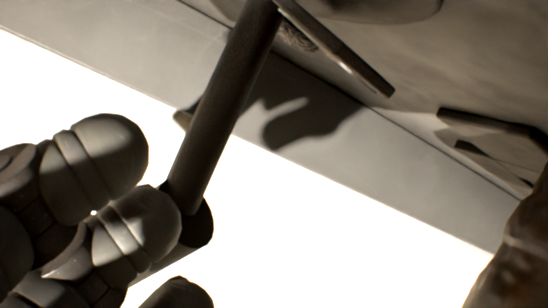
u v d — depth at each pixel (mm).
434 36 159
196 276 334
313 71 316
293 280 369
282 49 292
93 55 264
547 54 128
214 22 290
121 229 102
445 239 431
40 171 80
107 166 85
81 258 96
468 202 412
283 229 356
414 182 380
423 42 170
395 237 404
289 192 352
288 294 369
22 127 268
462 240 421
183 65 287
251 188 339
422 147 377
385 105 316
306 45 221
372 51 211
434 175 388
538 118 187
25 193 77
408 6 130
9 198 75
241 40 151
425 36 163
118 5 264
